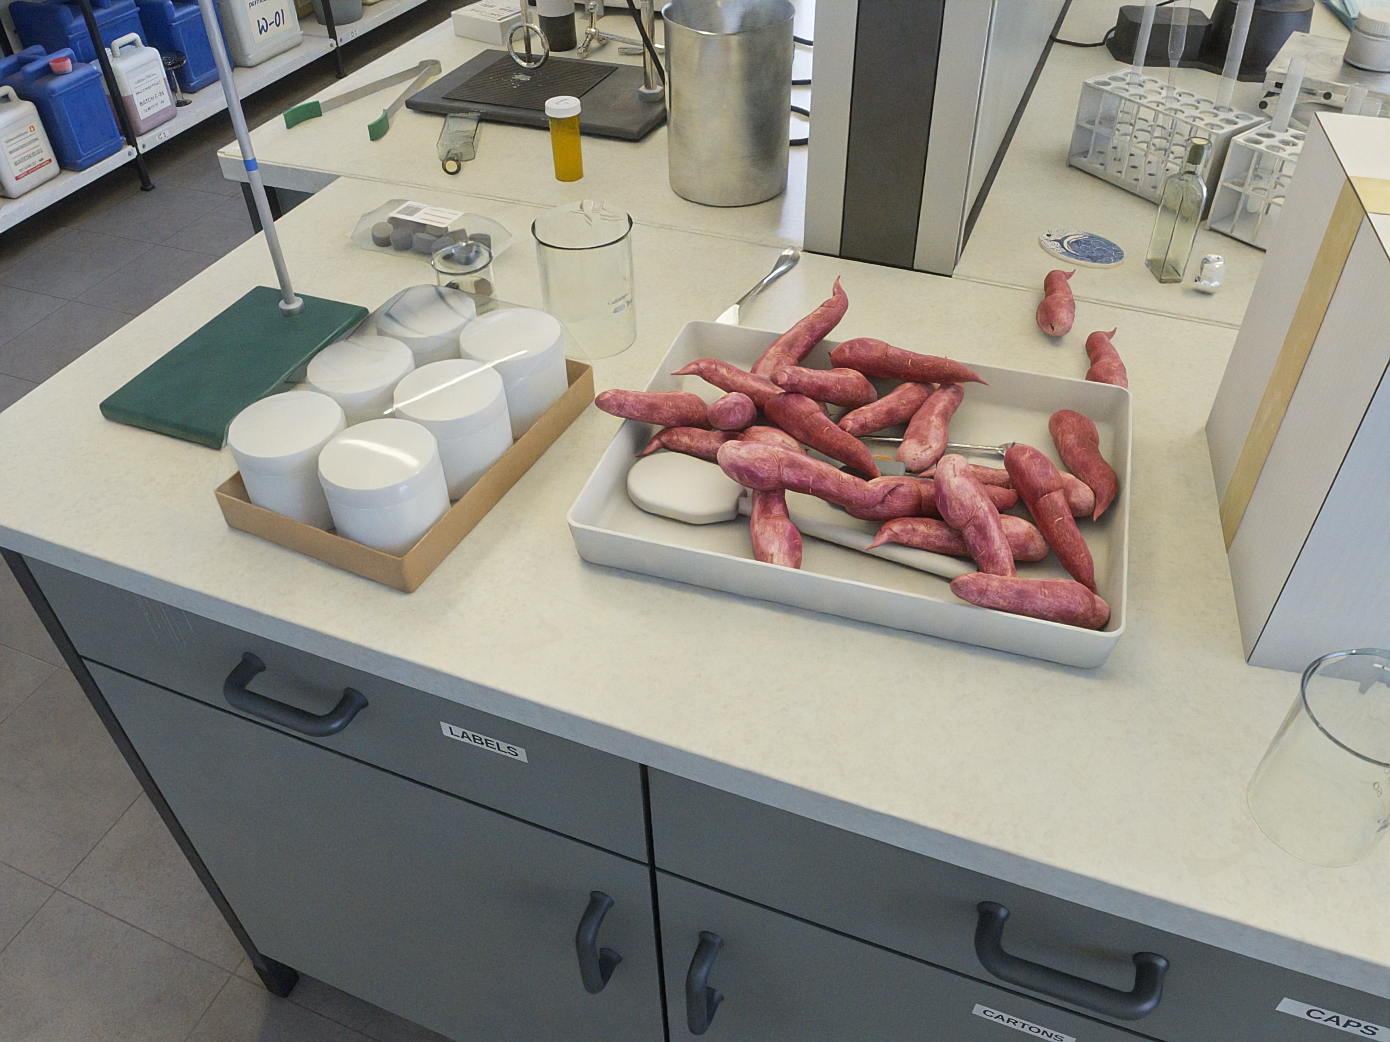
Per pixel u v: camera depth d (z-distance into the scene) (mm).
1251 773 607
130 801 1662
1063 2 1620
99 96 3091
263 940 1296
